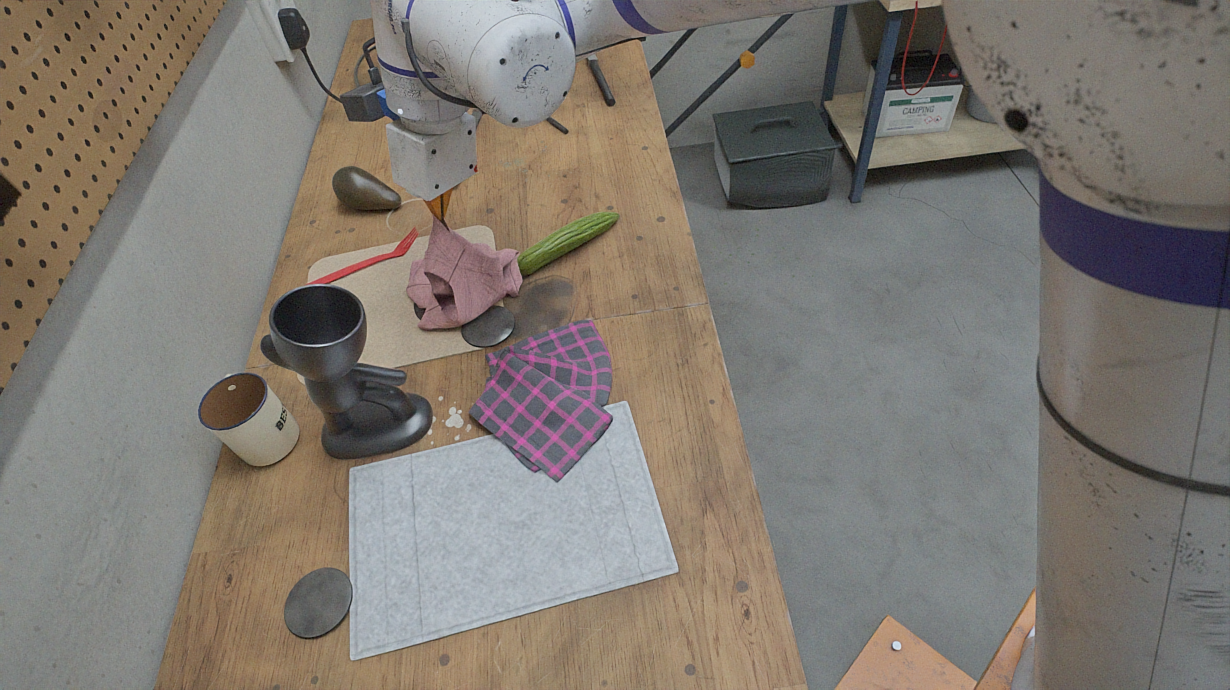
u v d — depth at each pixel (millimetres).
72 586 619
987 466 1726
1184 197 180
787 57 2429
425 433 845
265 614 721
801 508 1699
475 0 580
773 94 2539
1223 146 165
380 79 806
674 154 2642
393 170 802
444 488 795
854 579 1578
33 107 615
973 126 2345
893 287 2127
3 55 587
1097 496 281
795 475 1756
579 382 856
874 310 2075
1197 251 197
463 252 903
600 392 846
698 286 966
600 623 688
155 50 811
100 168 694
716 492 767
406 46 628
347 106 795
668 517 753
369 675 674
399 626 699
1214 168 169
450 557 742
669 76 2436
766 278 2194
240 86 1062
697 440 811
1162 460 245
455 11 582
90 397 675
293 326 733
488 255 1003
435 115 729
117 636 664
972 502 1670
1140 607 294
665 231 1043
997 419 1807
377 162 1221
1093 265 229
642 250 1021
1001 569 1562
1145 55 168
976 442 1770
